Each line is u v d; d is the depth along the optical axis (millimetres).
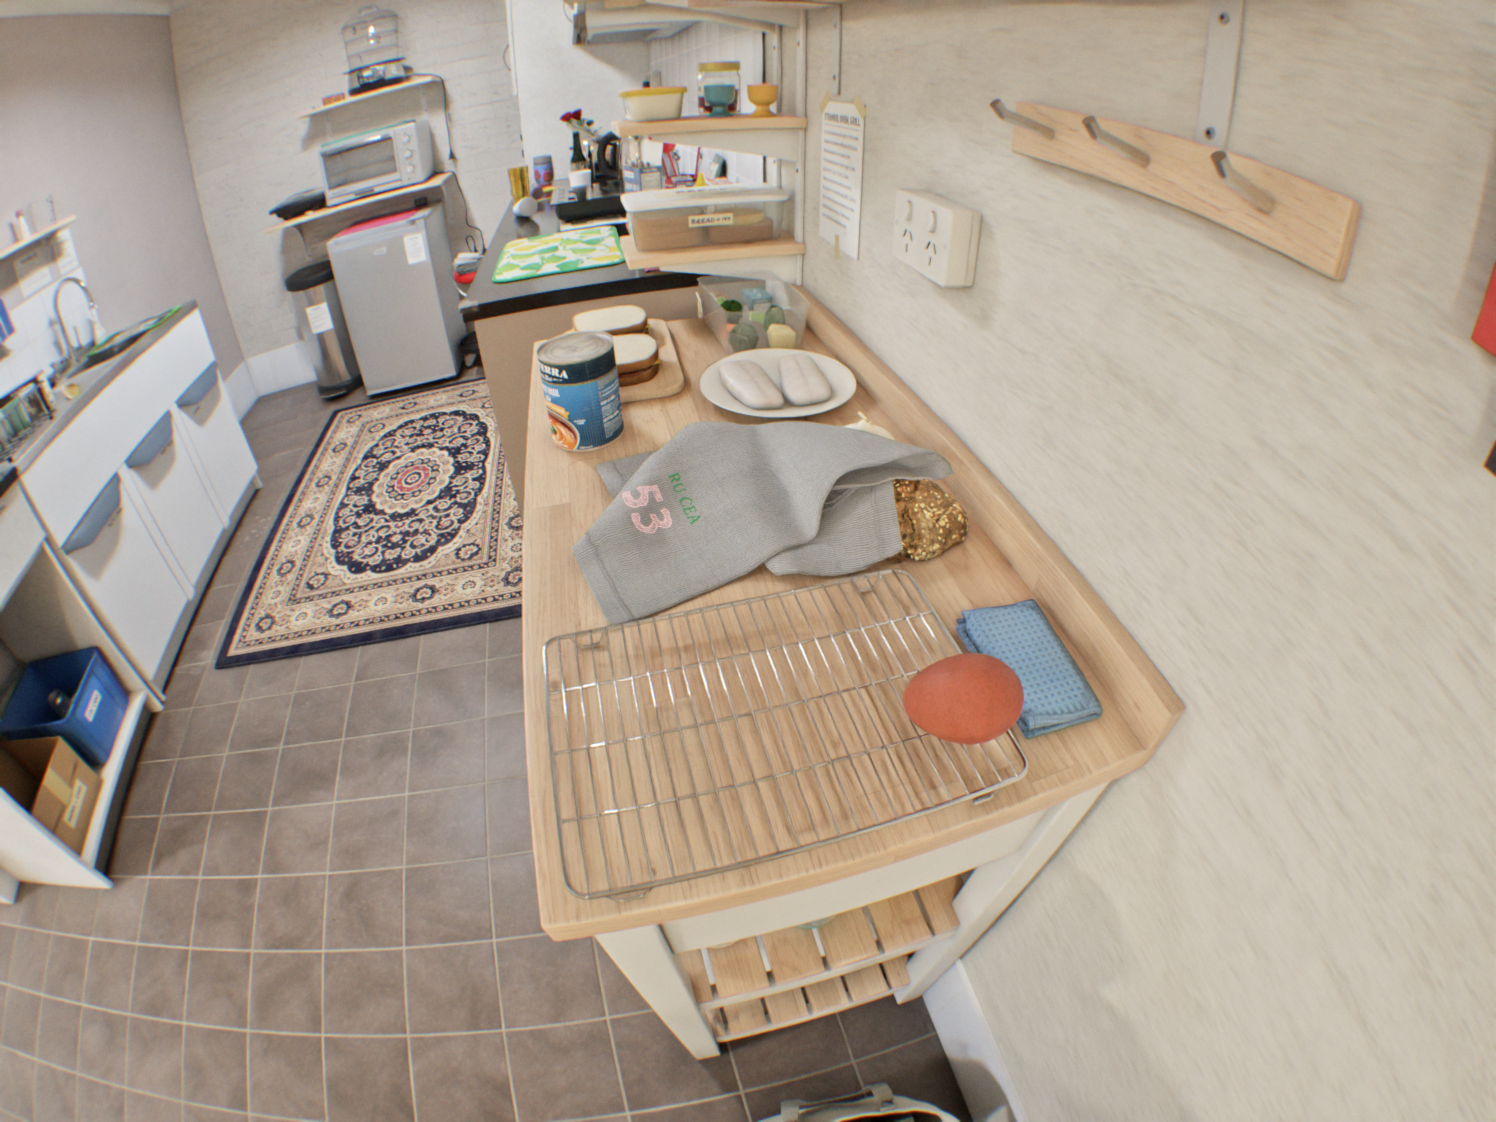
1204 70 249
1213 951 359
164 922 944
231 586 1829
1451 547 189
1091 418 456
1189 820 395
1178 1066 378
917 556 574
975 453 637
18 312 1096
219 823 1177
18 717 1014
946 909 715
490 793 1333
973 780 414
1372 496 234
